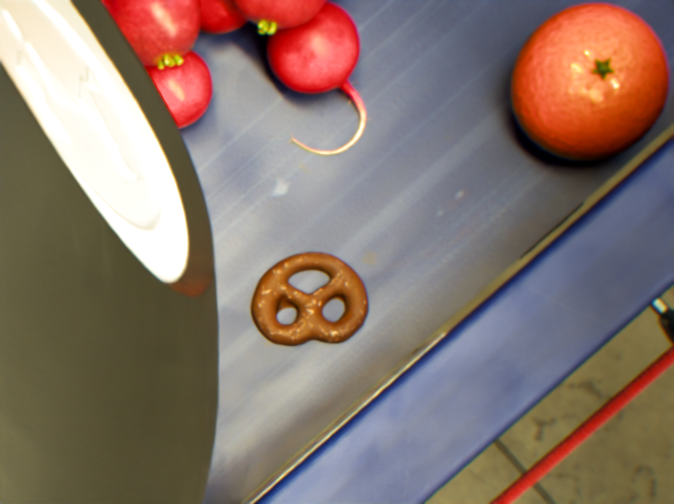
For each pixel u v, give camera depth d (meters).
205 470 0.199
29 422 0.166
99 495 0.175
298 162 0.690
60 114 0.186
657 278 0.571
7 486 0.166
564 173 0.684
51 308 0.167
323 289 0.681
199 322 0.191
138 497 0.180
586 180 0.684
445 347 0.575
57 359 0.168
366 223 0.688
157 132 0.213
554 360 0.572
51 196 0.168
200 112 0.673
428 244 0.686
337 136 0.690
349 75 0.673
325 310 0.687
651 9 0.686
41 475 0.168
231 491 0.685
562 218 0.684
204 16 0.668
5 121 0.167
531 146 0.686
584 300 0.572
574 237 0.574
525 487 0.784
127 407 0.176
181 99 0.664
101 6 0.215
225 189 0.692
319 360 0.686
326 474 0.574
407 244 0.686
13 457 0.166
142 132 0.208
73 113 0.190
